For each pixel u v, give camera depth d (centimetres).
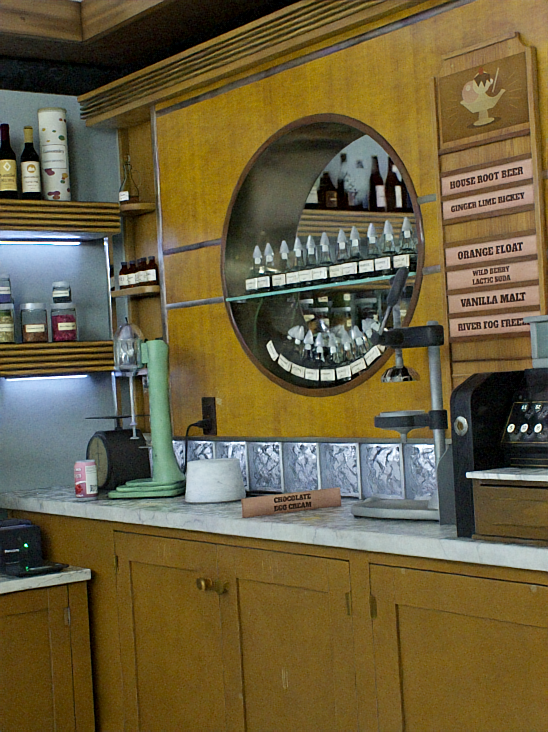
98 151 456.3
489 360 297.7
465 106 301.5
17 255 436.9
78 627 368.8
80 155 452.1
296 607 298.3
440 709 261.3
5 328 408.9
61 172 430.2
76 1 405.9
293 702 300.9
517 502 239.4
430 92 309.2
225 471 351.6
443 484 275.6
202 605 330.1
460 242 303.5
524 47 286.4
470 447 251.5
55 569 364.4
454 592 255.4
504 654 246.4
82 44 412.7
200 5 376.9
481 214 297.7
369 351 337.5
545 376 254.8
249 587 313.1
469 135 300.9
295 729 300.7
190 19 391.0
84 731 368.7
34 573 360.6
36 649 361.9
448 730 259.7
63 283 424.3
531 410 251.6
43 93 444.4
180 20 391.5
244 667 316.3
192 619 334.2
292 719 301.5
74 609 368.3
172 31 403.4
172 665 343.1
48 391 441.8
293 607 299.3
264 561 306.3
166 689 346.0
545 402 249.9
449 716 259.3
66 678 366.0
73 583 368.4
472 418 251.3
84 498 378.9
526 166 286.7
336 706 286.8
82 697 368.8
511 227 291.8
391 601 270.6
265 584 307.7
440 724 261.5
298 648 298.4
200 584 323.0
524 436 250.0
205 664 330.2
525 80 286.5
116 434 402.5
